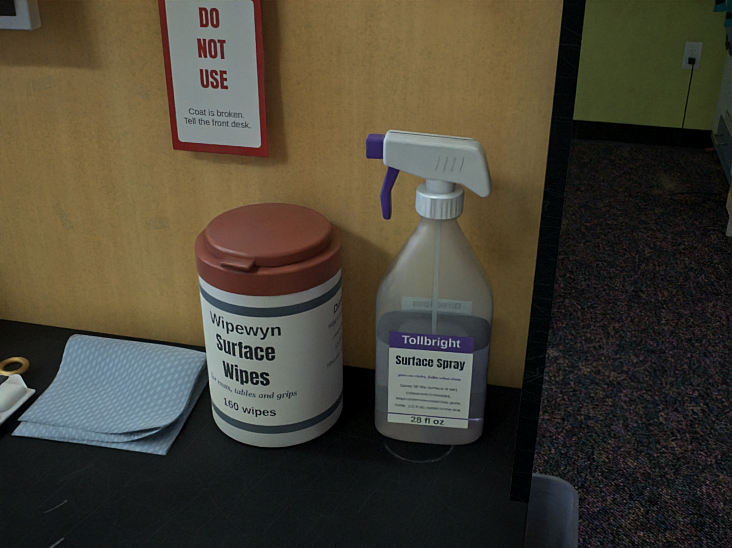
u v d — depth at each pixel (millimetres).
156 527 661
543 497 1348
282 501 687
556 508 1345
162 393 792
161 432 761
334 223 791
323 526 663
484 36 683
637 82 3694
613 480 1883
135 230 844
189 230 830
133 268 866
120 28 749
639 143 3809
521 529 661
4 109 814
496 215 751
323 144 757
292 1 704
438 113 721
